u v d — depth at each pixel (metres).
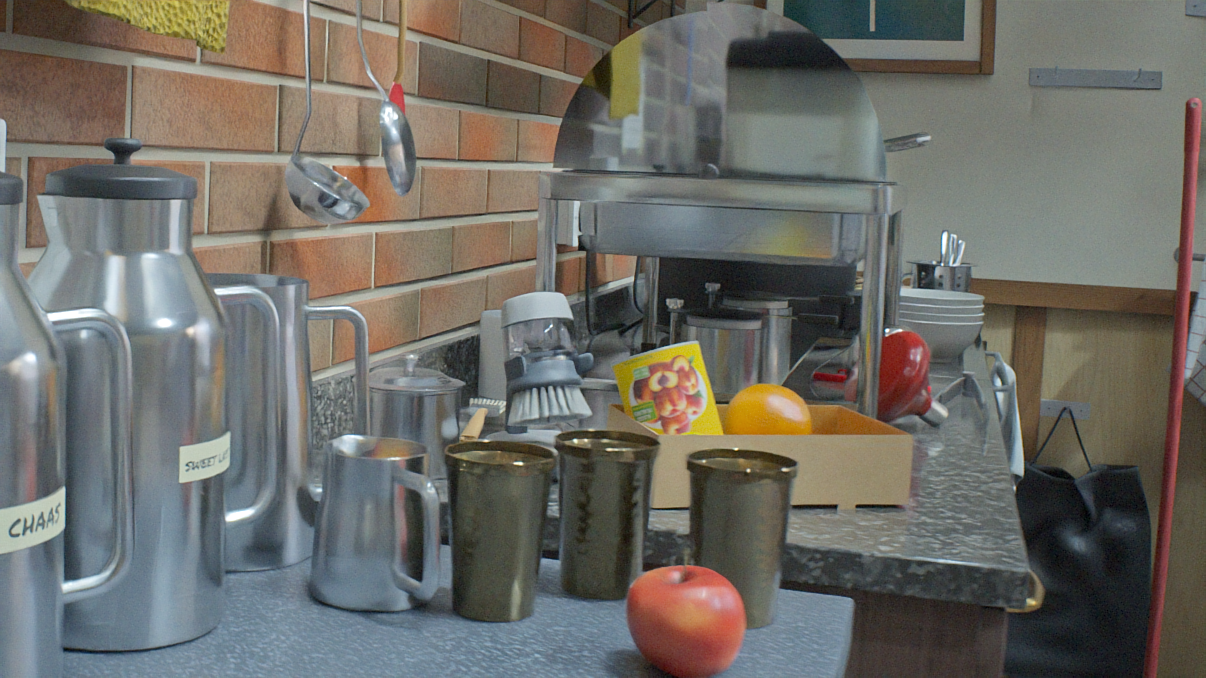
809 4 3.012
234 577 0.936
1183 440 2.774
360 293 1.493
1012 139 2.882
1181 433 2.775
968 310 2.035
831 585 1.019
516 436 1.278
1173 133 2.763
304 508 0.978
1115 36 2.797
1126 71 2.789
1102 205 2.821
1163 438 2.789
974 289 2.902
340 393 1.356
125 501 0.737
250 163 1.241
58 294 0.783
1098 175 2.821
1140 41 2.780
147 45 1.070
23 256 0.946
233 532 0.945
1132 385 2.808
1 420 0.633
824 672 0.786
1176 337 2.516
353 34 1.430
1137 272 2.800
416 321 1.643
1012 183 2.886
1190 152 2.493
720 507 1.124
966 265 2.240
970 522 1.101
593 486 1.198
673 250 1.542
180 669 0.763
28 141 0.940
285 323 0.962
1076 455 2.854
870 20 2.966
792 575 1.029
